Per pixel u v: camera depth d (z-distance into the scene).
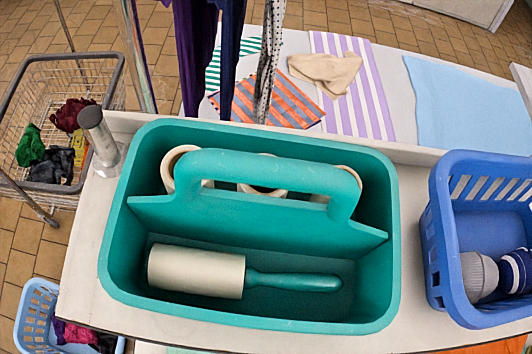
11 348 1.346
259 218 0.331
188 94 0.635
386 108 1.128
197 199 0.309
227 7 0.456
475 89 1.238
